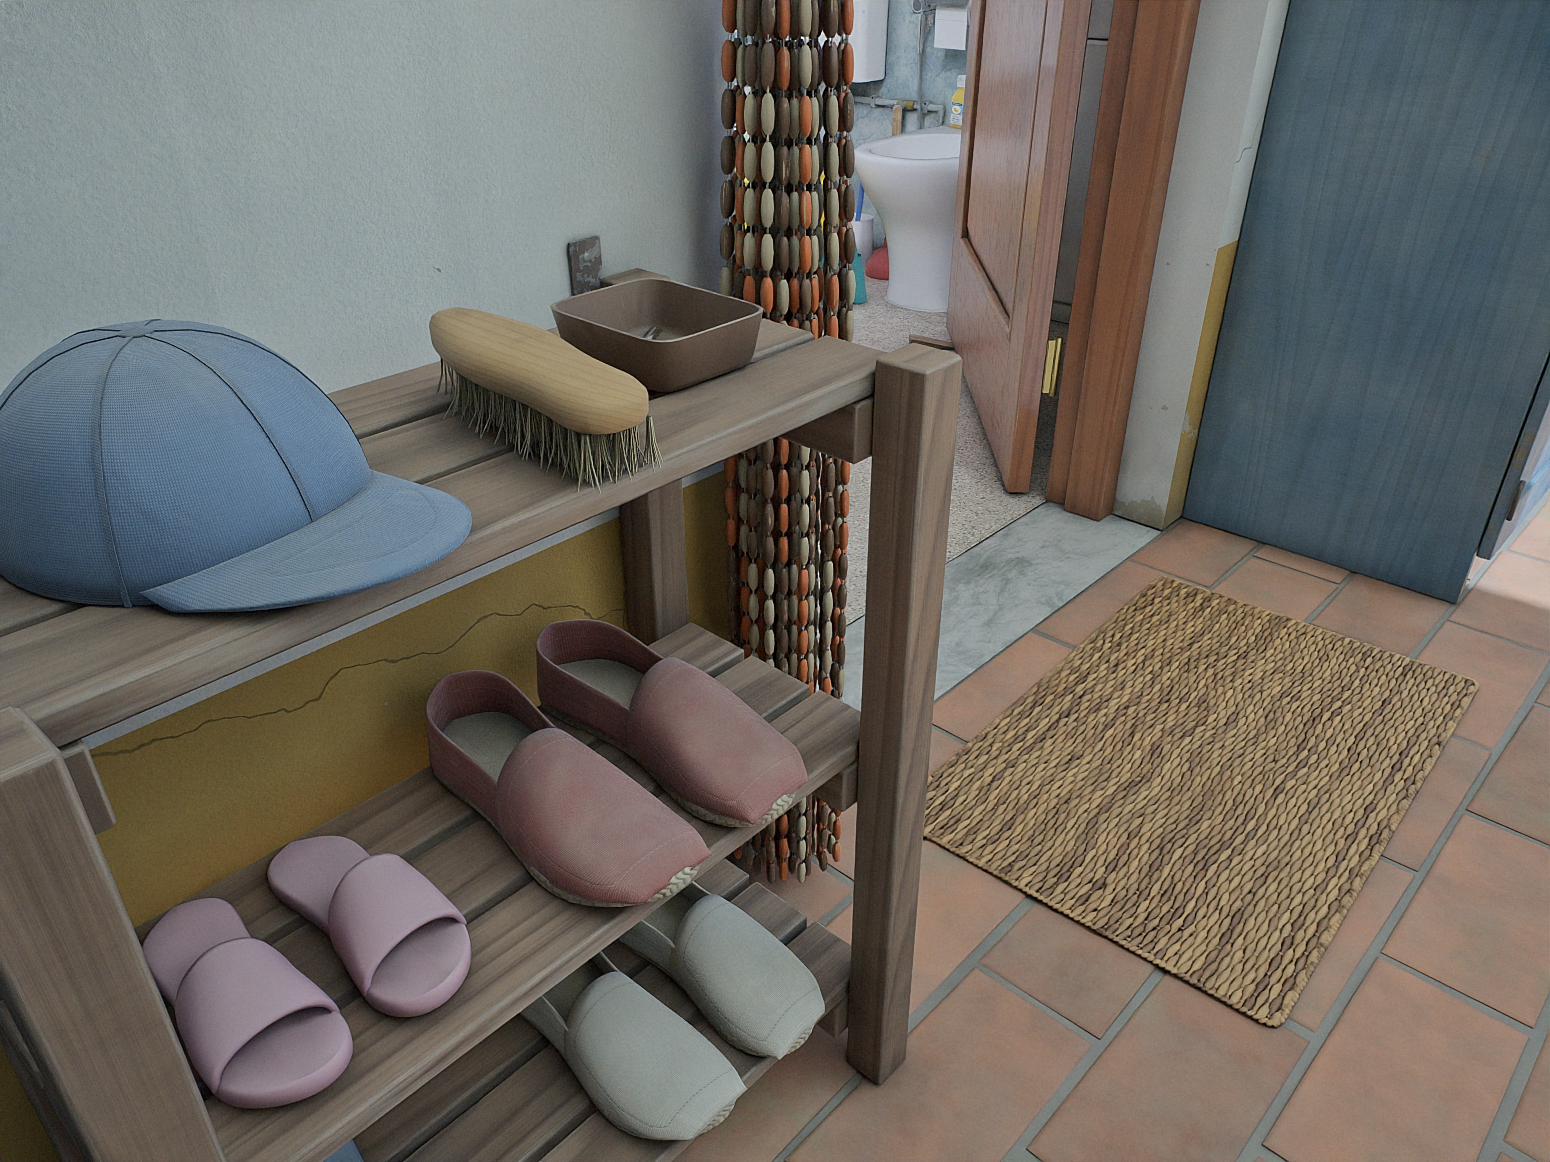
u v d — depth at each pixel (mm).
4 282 575
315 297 692
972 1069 1020
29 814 371
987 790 1330
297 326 690
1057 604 1693
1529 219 1448
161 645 440
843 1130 970
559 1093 890
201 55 604
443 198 731
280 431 476
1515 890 1202
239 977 606
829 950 1007
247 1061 602
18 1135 746
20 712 390
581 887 693
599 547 942
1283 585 1735
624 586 981
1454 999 1084
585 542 928
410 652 837
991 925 1163
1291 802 1308
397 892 660
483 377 585
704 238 909
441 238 740
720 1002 923
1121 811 1300
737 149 823
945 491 728
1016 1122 977
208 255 640
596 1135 859
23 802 368
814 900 1194
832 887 1209
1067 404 1890
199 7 596
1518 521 1704
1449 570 1671
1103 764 1371
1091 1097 996
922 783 853
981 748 1399
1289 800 1312
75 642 443
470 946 666
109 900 402
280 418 479
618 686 889
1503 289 1494
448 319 630
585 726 852
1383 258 1574
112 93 581
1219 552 1826
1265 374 1742
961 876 1220
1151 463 1858
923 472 700
